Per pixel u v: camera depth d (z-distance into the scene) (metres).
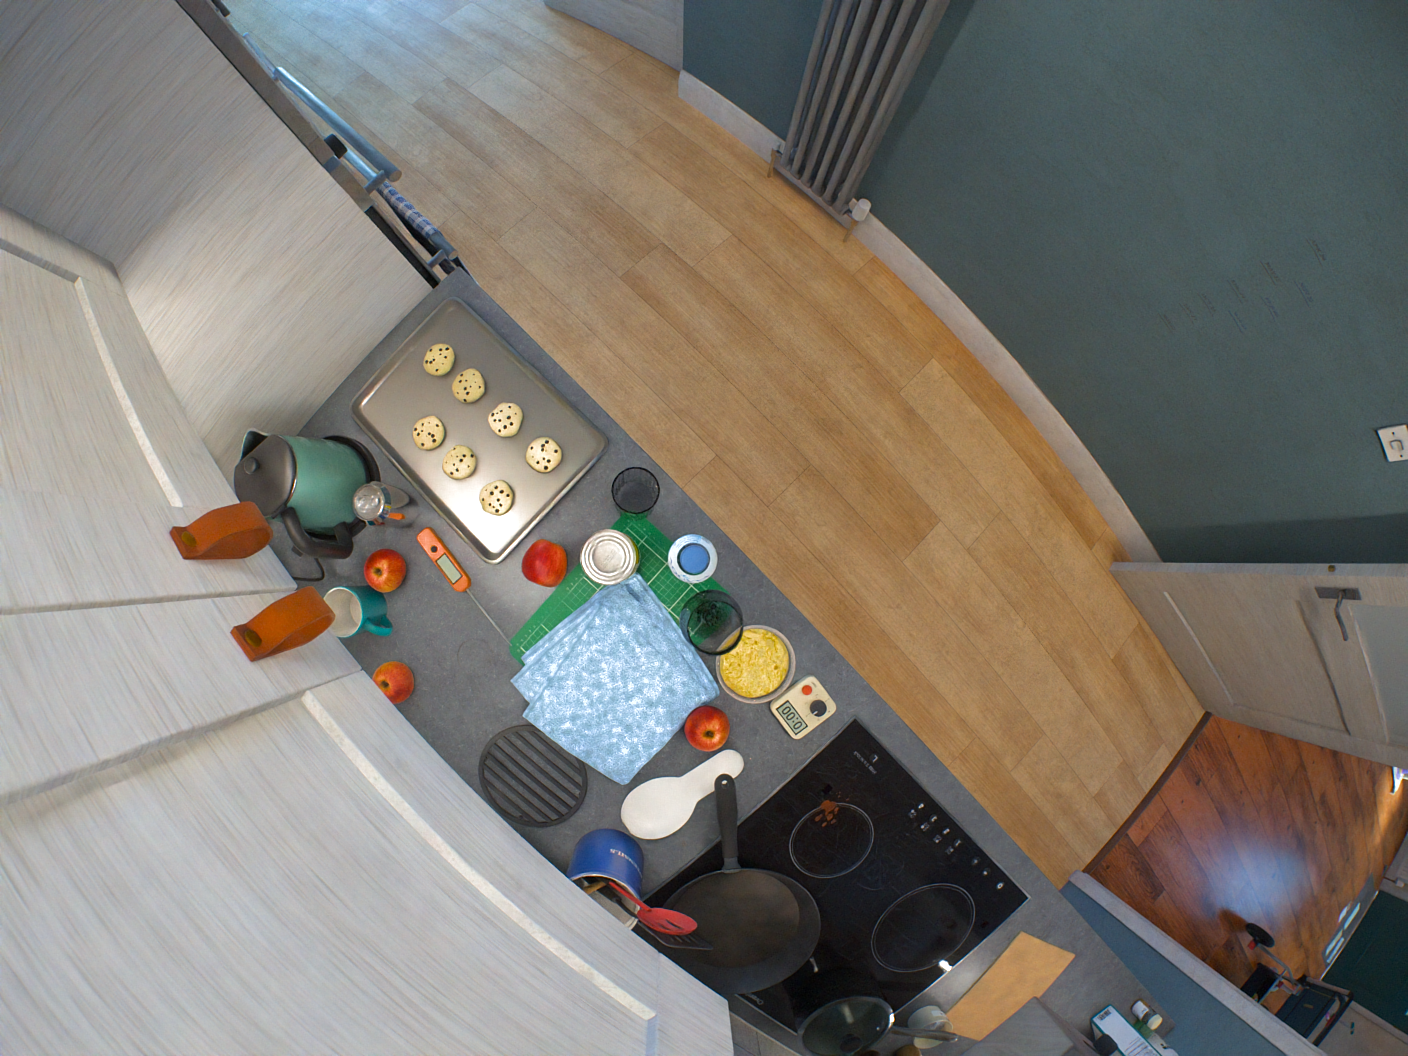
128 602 0.220
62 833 0.115
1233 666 1.478
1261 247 0.689
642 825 0.916
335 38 1.917
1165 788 1.822
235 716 0.243
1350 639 0.856
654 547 0.937
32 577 0.161
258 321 0.670
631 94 1.897
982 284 1.578
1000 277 1.487
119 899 0.119
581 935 0.331
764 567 1.848
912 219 1.599
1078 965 0.914
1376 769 1.808
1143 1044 0.724
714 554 0.774
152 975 0.108
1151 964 1.182
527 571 0.877
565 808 0.911
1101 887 1.642
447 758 0.930
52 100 0.206
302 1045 0.135
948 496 1.854
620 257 1.876
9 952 0.064
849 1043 0.766
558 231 1.879
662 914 0.716
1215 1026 0.794
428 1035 0.186
